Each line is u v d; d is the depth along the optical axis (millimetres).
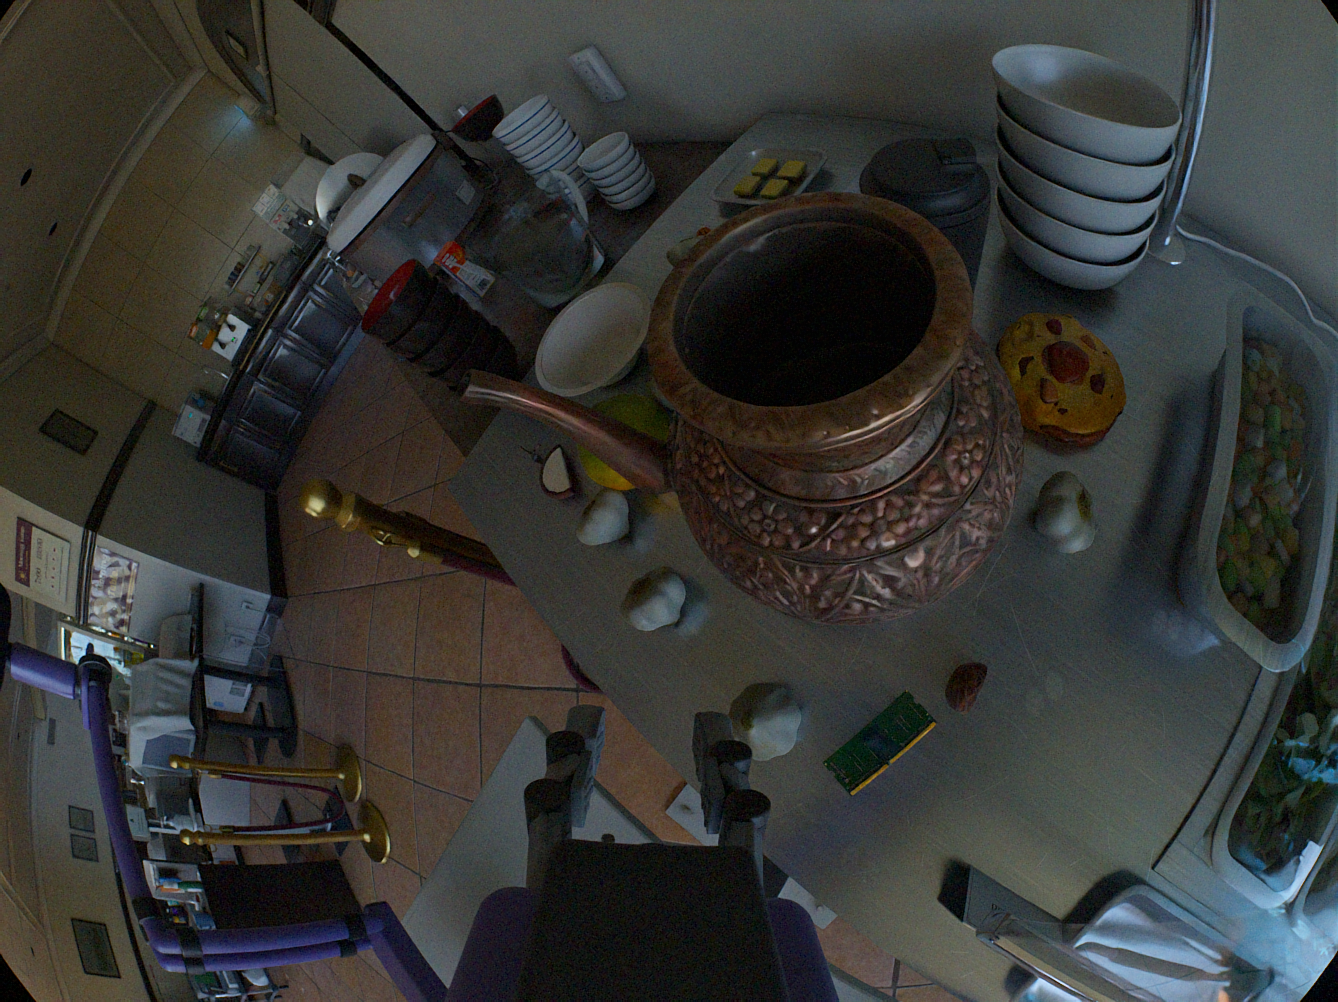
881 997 139
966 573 170
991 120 317
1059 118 141
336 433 3015
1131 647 175
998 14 195
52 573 1017
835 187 411
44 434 1090
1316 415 85
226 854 1984
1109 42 134
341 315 3250
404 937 210
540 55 626
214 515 2511
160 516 1947
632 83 611
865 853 209
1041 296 273
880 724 238
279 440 3309
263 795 2117
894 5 259
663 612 296
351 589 2130
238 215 2471
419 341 480
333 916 1193
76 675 133
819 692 265
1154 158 120
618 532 356
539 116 571
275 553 2851
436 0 521
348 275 1590
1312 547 77
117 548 1452
